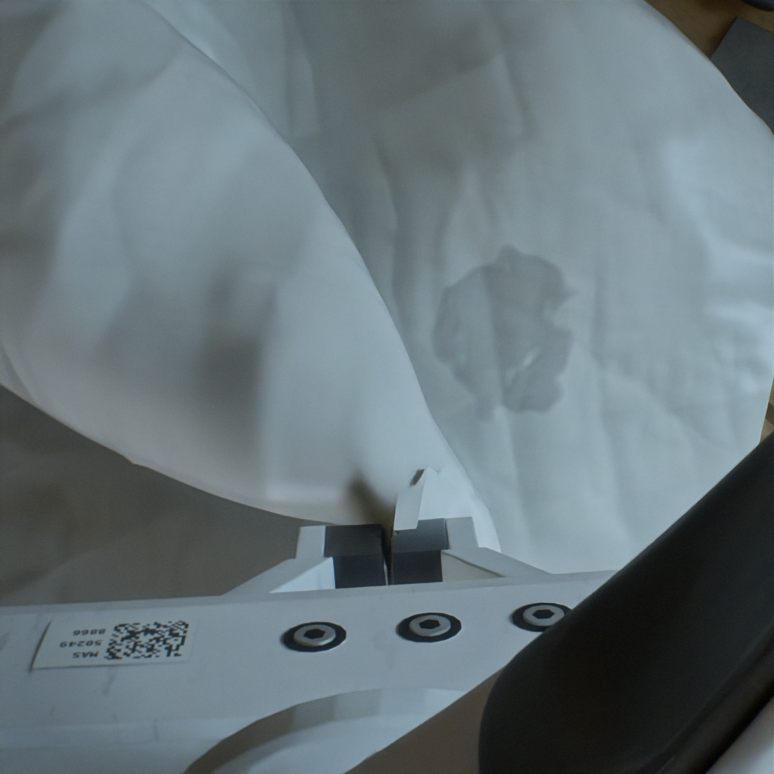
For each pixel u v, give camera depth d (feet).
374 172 1.110
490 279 1.068
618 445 1.068
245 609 0.610
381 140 1.109
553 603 0.616
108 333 0.858
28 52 0.921
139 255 0.877
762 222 1.113
